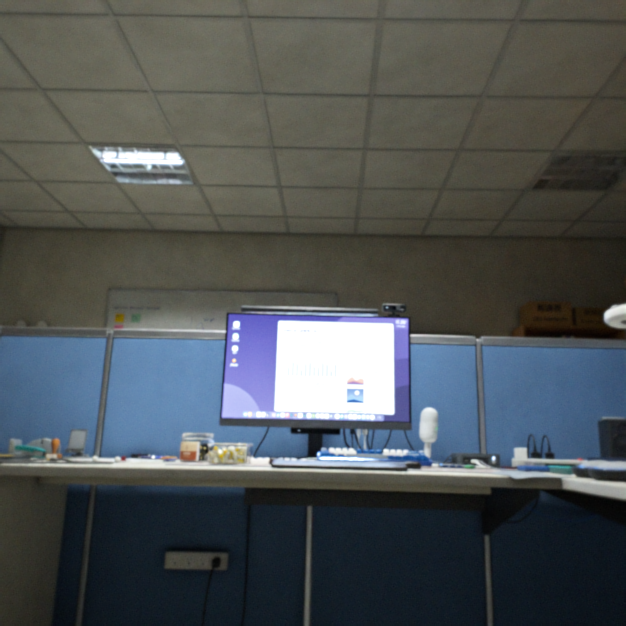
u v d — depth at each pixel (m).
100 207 5.004
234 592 2.044
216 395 2.194
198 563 2.034
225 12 2.718
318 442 2.056
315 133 3.728
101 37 2.908
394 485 1.774
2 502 1.599
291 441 2.154
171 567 2.033
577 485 1.328
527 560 2.057
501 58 2.982
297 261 5.415
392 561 2.060
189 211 5.031
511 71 3.088
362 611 2.026
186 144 3.910
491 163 4.071
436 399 2.182
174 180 4.511
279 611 2.029
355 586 2.044
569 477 1.424
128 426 2.173
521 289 5.331
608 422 1.995
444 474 1.425
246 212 5.015
